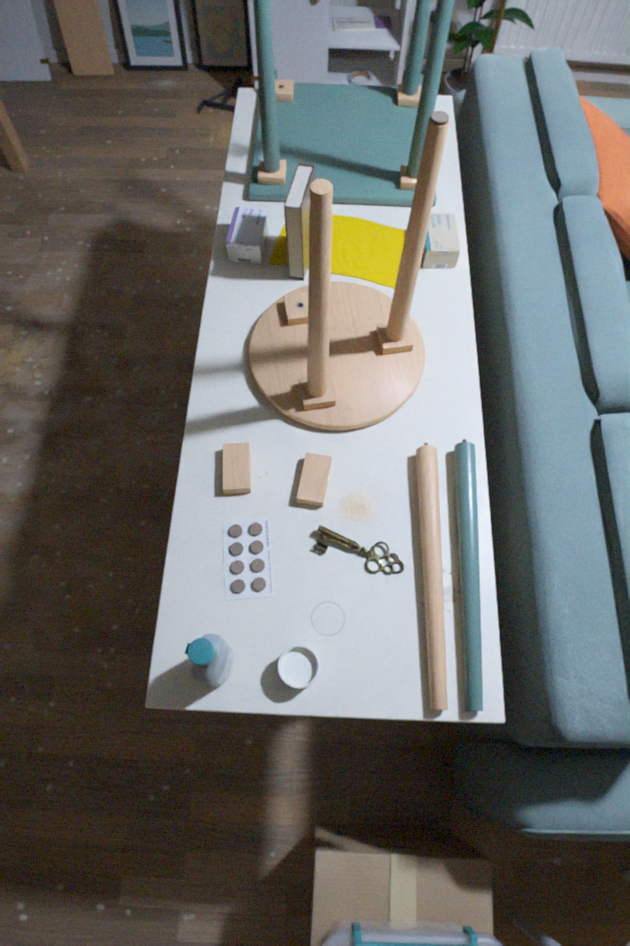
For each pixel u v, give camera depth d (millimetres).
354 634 891
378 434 1028
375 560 938
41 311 2069
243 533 953
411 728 1534
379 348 1074
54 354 1995
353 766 1496
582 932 1349
